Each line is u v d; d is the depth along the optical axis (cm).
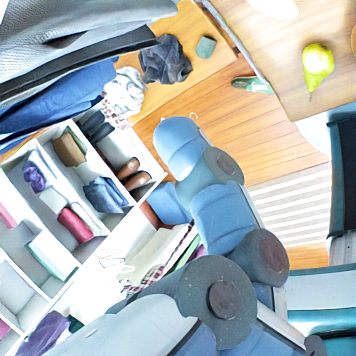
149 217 229.4
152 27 84.0
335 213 53.4
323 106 37.6
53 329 122.1
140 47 54.8
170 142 7.3
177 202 204.5
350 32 25.5
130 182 193.2
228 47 76.1
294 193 150.5
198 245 201.2
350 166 61.9
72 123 155.8
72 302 164.1
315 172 132.7
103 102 144.5
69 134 154.3
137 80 101.3
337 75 32.3
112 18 35.9
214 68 84.4
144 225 225.5
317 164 129.3
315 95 37.3
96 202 183.2
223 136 154.4
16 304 134.7
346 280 20.1
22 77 32.4
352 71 29.9
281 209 164.1
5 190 119.2
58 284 136.2
